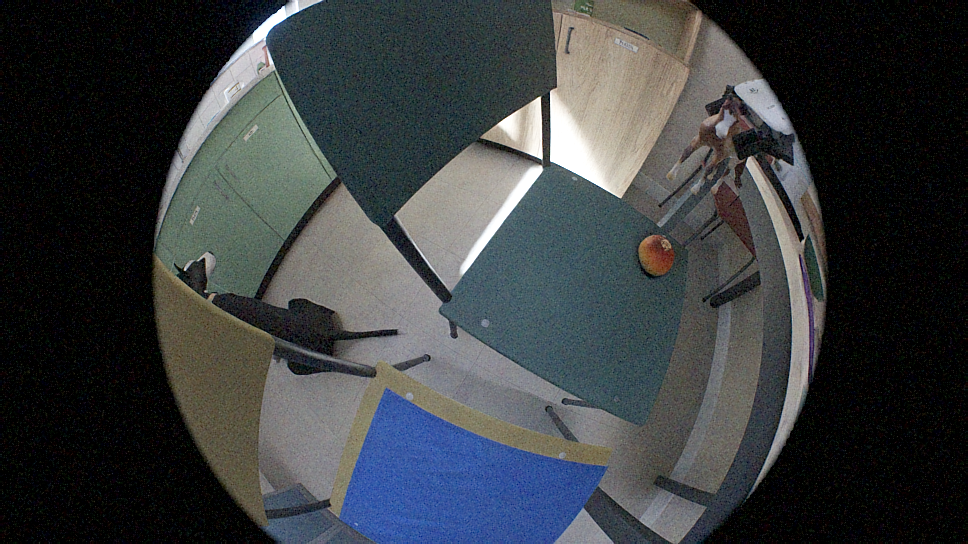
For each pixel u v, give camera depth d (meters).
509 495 0.215
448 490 0.217
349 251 0.876
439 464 0.236
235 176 0.340
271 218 0.654
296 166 0.662
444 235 0.902
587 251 0.363
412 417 0.263
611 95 0.511
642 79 0.380
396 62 0.086
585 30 0.322
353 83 0.075
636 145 0.624
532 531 0.178
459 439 0.253
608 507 0.219
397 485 0.213
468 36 0.107
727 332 0.637
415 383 0.284
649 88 0.392
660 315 0.319
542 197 0.404
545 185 0.417
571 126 0.728
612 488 0.499
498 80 0.172
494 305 0.327
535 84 0.226
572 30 0.345
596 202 0.406
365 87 0.084
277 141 0.484
